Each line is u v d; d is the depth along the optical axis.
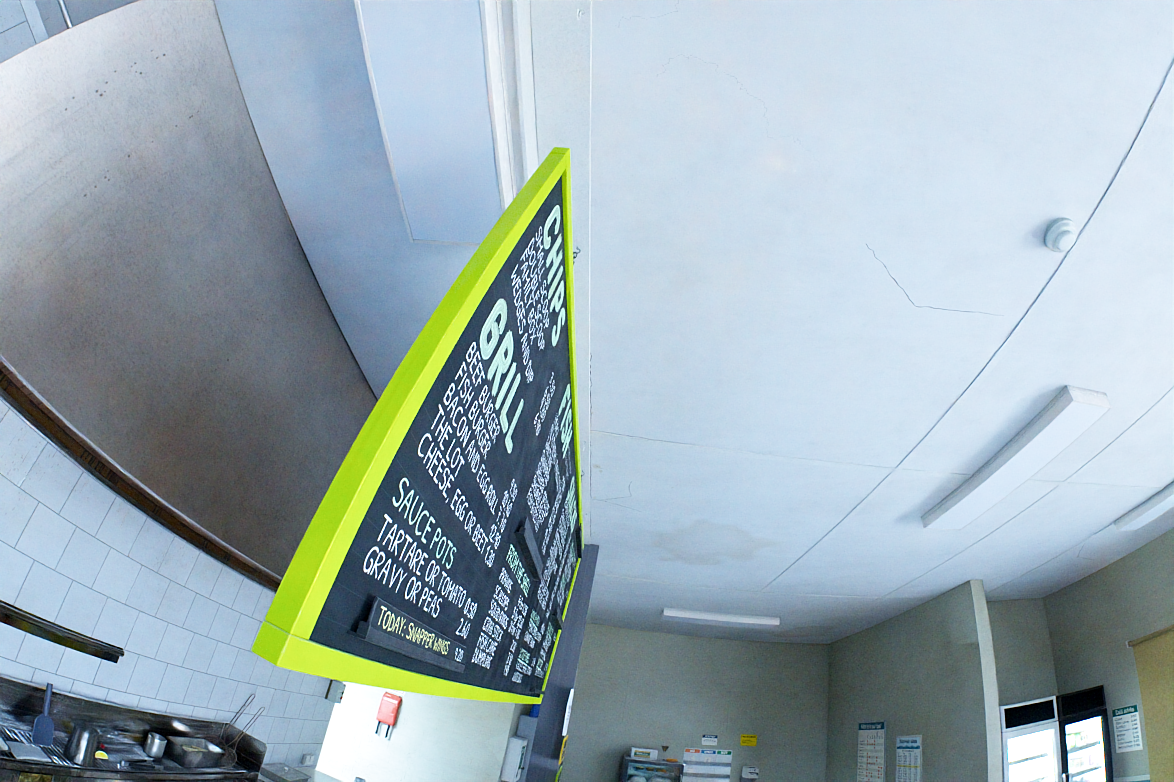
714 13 0.803
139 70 0.594
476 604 0.809
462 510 0.677
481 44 0.749
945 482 1.987
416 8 0.696
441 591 0.635
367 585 0.431
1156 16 0.442
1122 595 2.474
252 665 2.079
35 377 0.515
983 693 2.461
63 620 0.972
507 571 0.999
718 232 1.228
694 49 0.873
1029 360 1.314
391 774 3.289
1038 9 0.577
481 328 0.633
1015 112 0.768
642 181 1.151
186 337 0.911
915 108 0.849
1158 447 1.485
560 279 0.999
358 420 1.791
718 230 1.223
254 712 2.026
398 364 1.709
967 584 3.093
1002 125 0.804
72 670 0.956
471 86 0.818
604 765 4.474
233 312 1.064
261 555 1.231
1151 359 1.137
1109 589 2.646
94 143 0.552
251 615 2.125
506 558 0.973
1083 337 1.173
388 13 0.703
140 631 1.348
